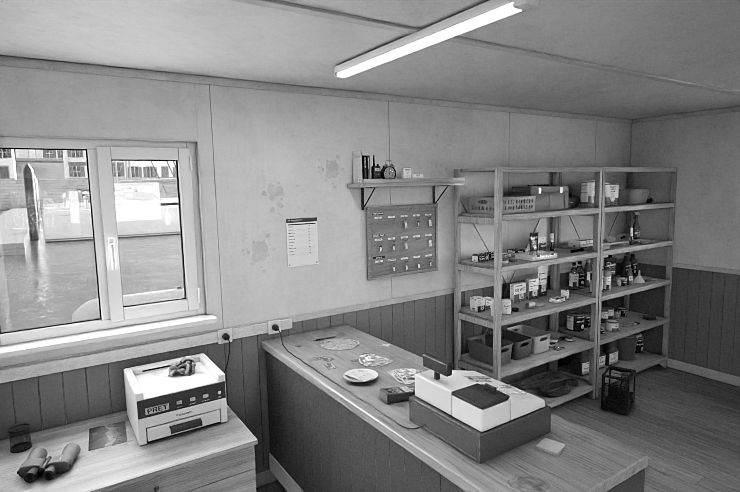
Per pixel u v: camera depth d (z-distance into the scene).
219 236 2.813
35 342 2.372
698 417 3.855
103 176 2.485
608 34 2.085
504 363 3.691
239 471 2.245
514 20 1.879
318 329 3.215
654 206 4.493
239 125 2.823
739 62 2.641
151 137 2.575
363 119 3.272
